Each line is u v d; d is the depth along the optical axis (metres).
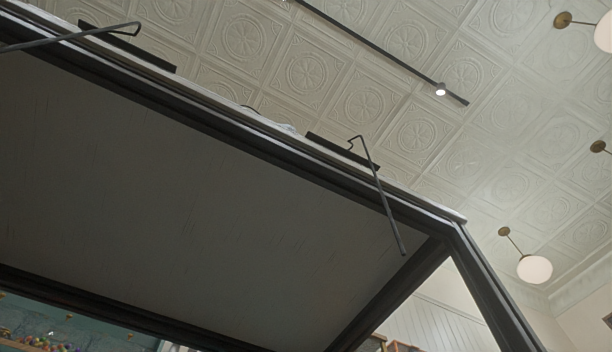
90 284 0.955
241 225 0.833
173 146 0.726
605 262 3.872
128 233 0.855
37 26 0.592
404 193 0.774
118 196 0.797
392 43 2.763
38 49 0.585
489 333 3.195
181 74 2.934
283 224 0.828
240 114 0.685
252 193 0.784
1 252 0.899
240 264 0.901
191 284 0.946
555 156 3.251
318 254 0.877
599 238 3.753
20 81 0.661
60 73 0.651
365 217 0.812
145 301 0.987
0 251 0.898
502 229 3.677
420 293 3.101
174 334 0.988
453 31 2.703
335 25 2.680
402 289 0.869
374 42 2.764
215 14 2.682
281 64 2.871
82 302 0.936
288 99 3.023
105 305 0.970
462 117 3.074
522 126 3.105
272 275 0.920
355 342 0.995
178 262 0.903
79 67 0.600
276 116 3.110
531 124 3.093
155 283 0.947
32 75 0.655
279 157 0.692
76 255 0.899
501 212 3.603
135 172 0.762
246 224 0.831
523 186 3.432
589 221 3.635
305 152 0.706
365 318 0.946
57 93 0.672
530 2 2.589
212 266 0.908
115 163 0.751
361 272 0.906
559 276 4.064
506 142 3.188
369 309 0.955
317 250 0.869
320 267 0.900
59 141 0.726
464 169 3.345
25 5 0.606
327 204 0.795
